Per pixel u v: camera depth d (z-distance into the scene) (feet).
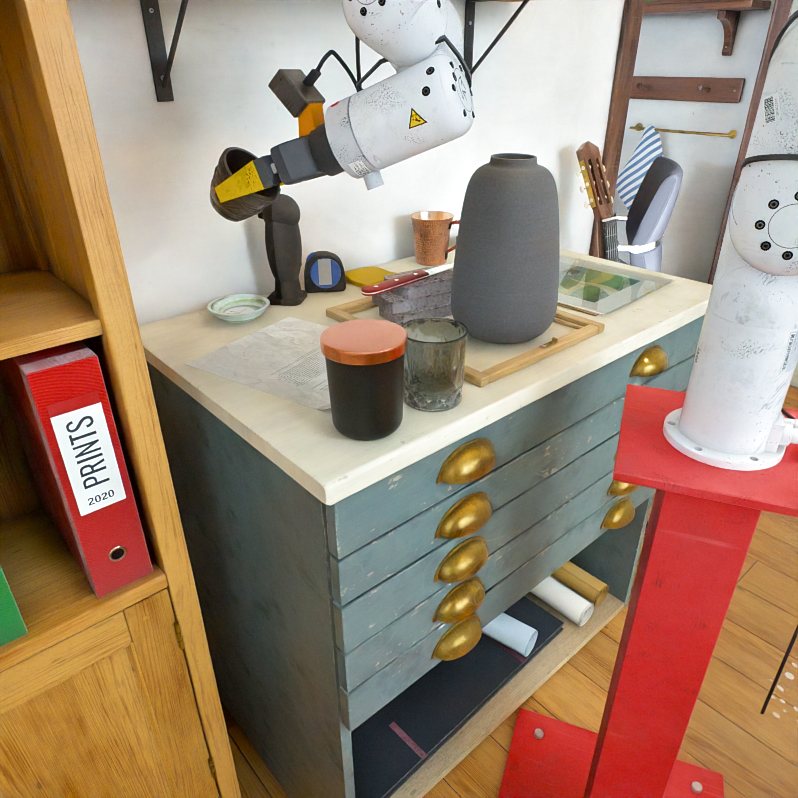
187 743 3.243
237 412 2.410
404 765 3.720
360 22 1.762
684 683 2.742
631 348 3.075
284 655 3.081
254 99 3.204
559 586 4.804
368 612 2.512
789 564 5.725
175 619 2.921
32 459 2.825
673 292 3.606
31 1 1.743
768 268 1.725
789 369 2.068
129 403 2.358
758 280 1.976
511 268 2.692
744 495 2.058
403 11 1.710
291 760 3.610
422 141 1.953
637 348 3.124
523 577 3.352
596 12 4.678
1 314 2.263
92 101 2.733
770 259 1.702
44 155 2.243
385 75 3.666
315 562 2.419
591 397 3.126
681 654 2.676
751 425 2.149
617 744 3.067
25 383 2.194
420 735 3.884
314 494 2.077
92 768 2.918
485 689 4.164
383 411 2.147
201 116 3.060
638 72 9.074
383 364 2.057
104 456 2.415
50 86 1.842
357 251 3.996
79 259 2.300
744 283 1.995
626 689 2.882
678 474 2.163
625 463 2.223
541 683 4.319
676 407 2.575
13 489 3.055
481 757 4.162
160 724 3.068
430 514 2.553
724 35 7.999
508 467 2.831
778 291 1.949
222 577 3.469
